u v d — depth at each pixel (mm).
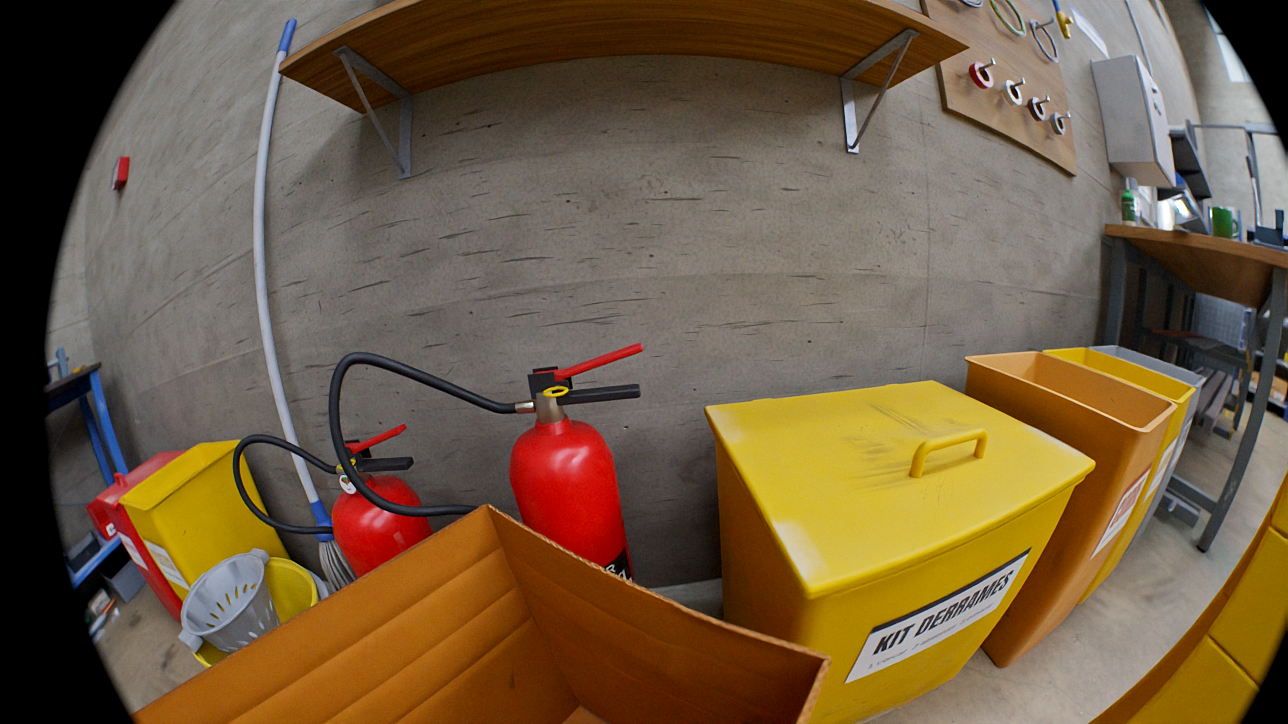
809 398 521
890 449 362
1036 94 486
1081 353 612
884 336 643
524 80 411
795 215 549
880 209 564
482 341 533
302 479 475
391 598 232
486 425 576
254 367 440
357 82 246
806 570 221
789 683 195
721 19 336
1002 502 246
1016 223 613
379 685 204
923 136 525
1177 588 294
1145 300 709
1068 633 396
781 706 210
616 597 252
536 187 475
